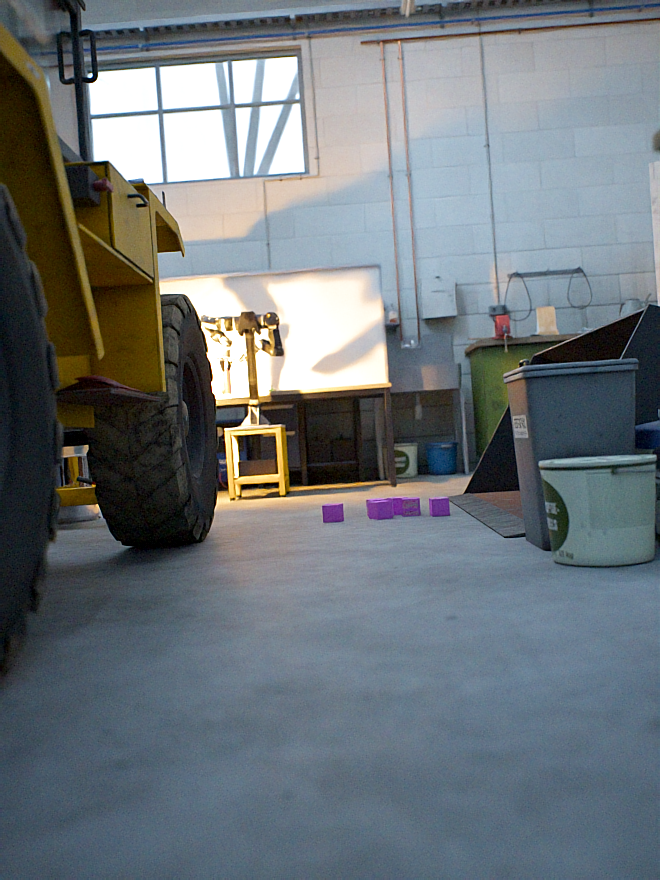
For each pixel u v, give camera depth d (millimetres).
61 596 2284
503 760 970
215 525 3954
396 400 7172
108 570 2717
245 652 1545
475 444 7161
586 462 2145
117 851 814
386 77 7145
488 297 7146
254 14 6985
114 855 806
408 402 7170
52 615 2024
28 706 1304
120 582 2455
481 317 7149
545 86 7117
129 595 2228
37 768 1043
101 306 2688
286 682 1338
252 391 5623
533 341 6444
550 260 7131
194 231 7195
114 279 2565
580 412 2463
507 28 7119
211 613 1919
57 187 1810
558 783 898
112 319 2688
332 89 7157
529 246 7133
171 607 2023
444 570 2282
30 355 1591
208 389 3624
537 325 6737
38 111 1781
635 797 853
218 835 833
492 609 1762
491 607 1782
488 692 1219
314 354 6478
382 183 7155
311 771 976
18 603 1449
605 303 7124
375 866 753
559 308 7136
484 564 2335
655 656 1342
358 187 7160
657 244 5806
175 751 1069
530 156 7126
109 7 7191
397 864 754
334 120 7159
